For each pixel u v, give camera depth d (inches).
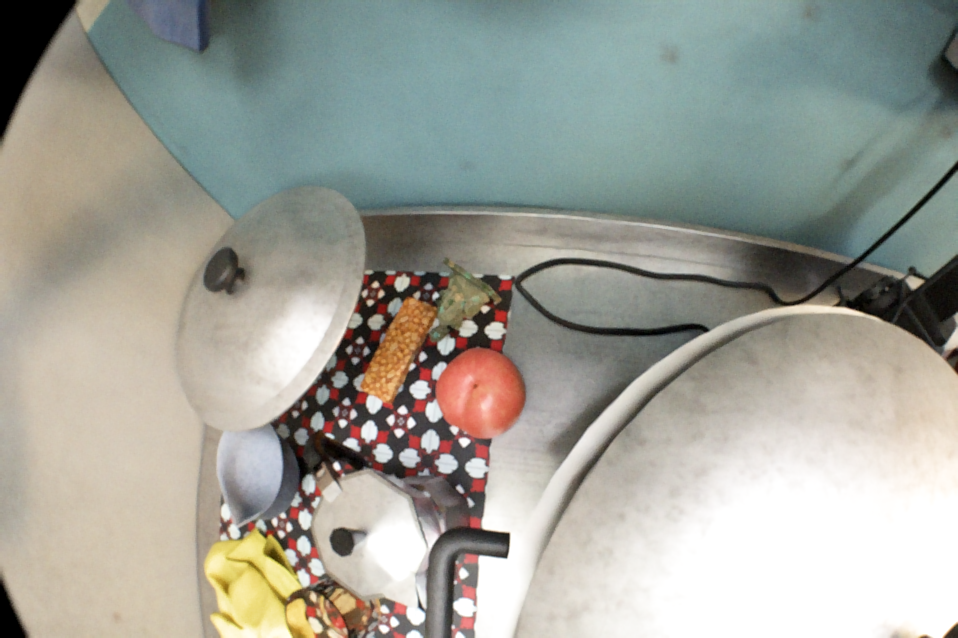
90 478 5.97
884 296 9.37
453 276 15.22
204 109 7.99
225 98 7.97
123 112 5.05
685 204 14.81
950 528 3.49
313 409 14.69
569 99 10.37
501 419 12.43
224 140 10.02
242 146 10.70
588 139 12.02
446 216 15.35
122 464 8.29
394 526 8.47
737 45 7.51
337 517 8.40
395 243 17.36
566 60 8.92
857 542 3.60
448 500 12.45
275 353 8.79
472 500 13.87
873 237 14.00
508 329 16.07
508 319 16.21
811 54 6.99
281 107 9.37
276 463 13.29
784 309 6.43
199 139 9.38
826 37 6.24
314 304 9.37
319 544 8.24
